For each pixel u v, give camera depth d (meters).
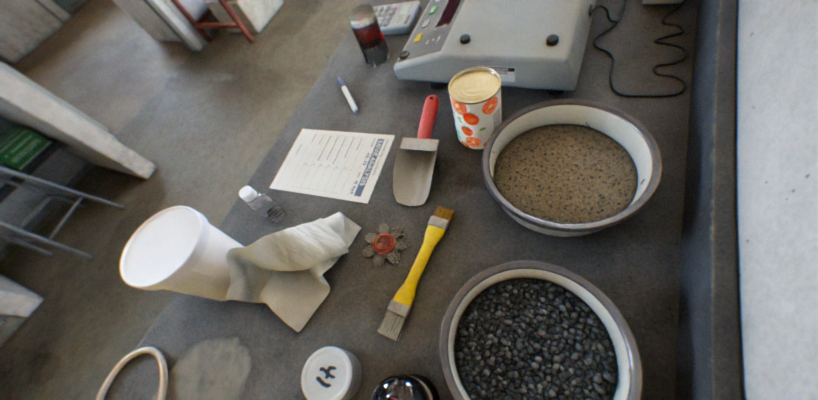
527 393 0.351
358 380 0.412
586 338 0.363
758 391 0.266
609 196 0.436
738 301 0.312
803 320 0.240
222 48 2.763
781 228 0.281
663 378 0.348
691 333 0.333
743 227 0.331
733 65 0.429
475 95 0.469
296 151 0.659
